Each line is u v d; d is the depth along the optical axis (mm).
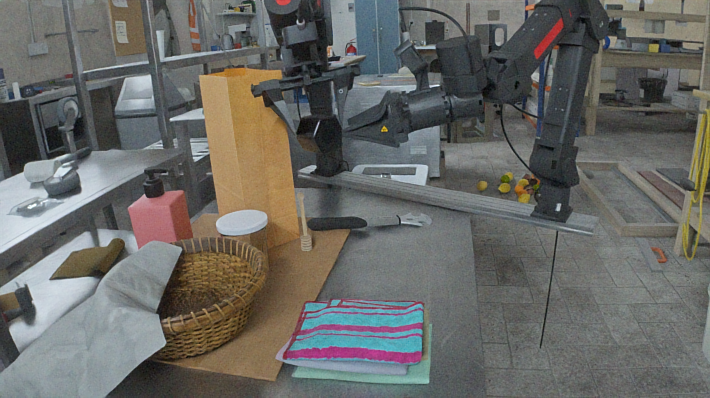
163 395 481
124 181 1060
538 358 1346
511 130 4321
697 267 1733
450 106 629
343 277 723
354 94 2436
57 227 838
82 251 1356
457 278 701
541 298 1655
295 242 841
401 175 2086
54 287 1153
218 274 683
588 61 750
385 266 750
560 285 1727
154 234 723
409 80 2591
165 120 1444
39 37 2880
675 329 1382
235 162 751
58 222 841
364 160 2563
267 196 802
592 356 1322
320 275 722
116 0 3674
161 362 536
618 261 1856
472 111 622
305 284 698
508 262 1934
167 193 749
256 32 6602
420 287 683
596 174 2962
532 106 4411
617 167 3011
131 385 494
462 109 619
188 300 648
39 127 2275
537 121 3992
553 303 1617
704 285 1600
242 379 508
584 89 763
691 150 3415
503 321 1544
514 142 3877
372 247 818
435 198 979
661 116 4772
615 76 5824
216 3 5547
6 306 1017
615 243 2013
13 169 2430
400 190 1032
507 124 4588
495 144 3842
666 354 1275
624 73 4932
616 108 3875
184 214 771
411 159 2509
